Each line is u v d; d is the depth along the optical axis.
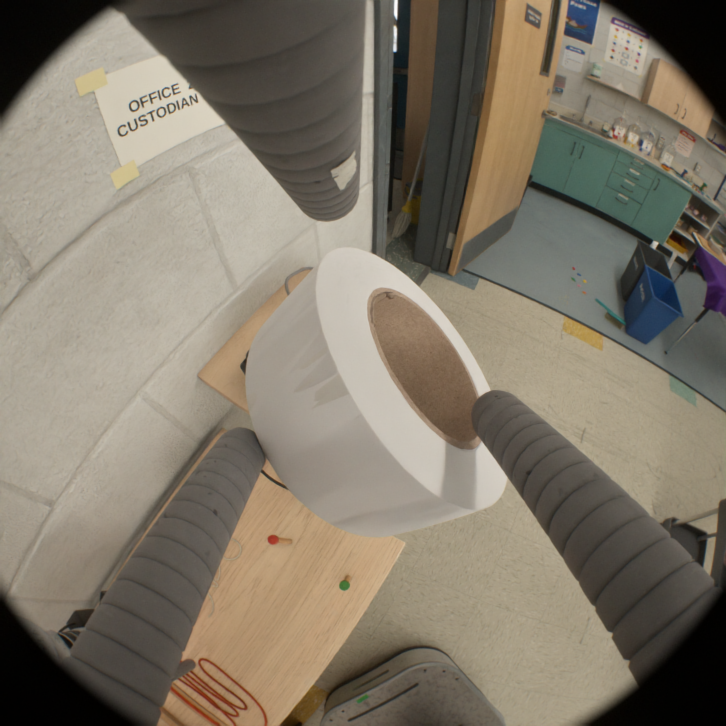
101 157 0.178
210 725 0.207
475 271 1.921
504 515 1.095
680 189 1.675
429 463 0.076
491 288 1.831
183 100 0.212
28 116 0.096
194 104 0.225
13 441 0.180
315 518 0.420
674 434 1.205
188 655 0.280
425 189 1.531
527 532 1.044
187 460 0.474
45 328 0.195
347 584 0.292
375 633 0.856
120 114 0.168
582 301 1.786
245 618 0.328
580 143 2.073
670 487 1.041
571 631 0.762
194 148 0.260
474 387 0.134
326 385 0.072
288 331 0.085
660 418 1.273
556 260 2.032
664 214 1.965
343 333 0.080
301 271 0.513
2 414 0.165
